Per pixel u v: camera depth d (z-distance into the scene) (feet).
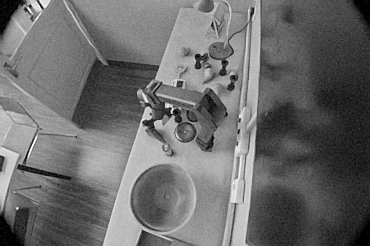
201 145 2.623
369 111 0.320
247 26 3.962
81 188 5.673
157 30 5.500
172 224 2.348
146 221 2.347
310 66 0.613
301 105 0.647
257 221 0.876
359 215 0.290
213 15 3.545
